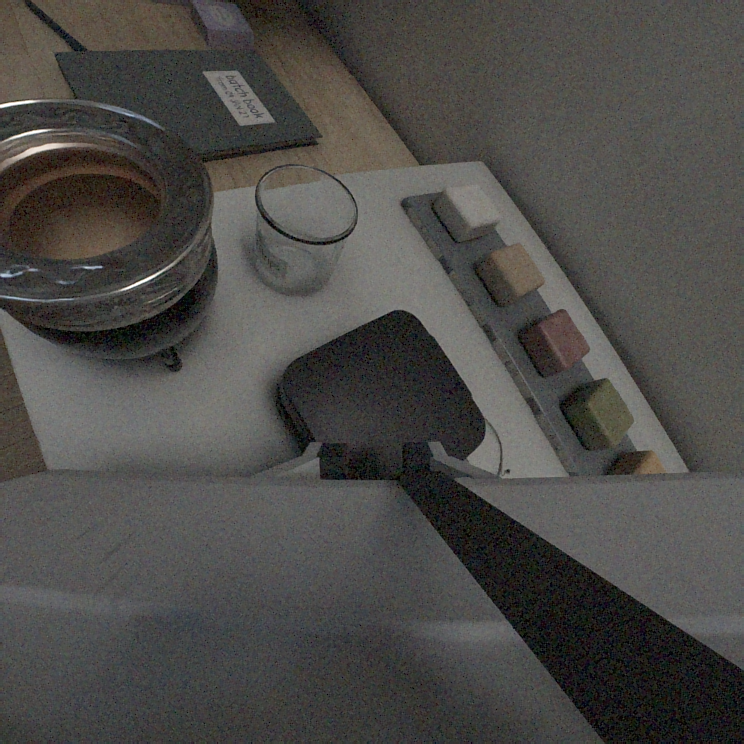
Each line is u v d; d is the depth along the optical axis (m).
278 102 0.387
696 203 0.251
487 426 0.247
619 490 0.058
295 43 0.478
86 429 0.159
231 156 0.350
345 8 0.465
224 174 0.341
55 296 0.084
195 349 0.192
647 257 0.296
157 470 0.164
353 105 0.467
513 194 0.384
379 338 0.177
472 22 0.333
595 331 0.344
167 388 0.180
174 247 0.101
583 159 0.307
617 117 0.270
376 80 0.479
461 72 0.369
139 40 0.369
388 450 0.156
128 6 0.383
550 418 0.260
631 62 0.247
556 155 0.326
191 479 0.071
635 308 0.323
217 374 0.192
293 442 0.194
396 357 0.176
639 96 0.252
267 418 0.194
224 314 0.206
